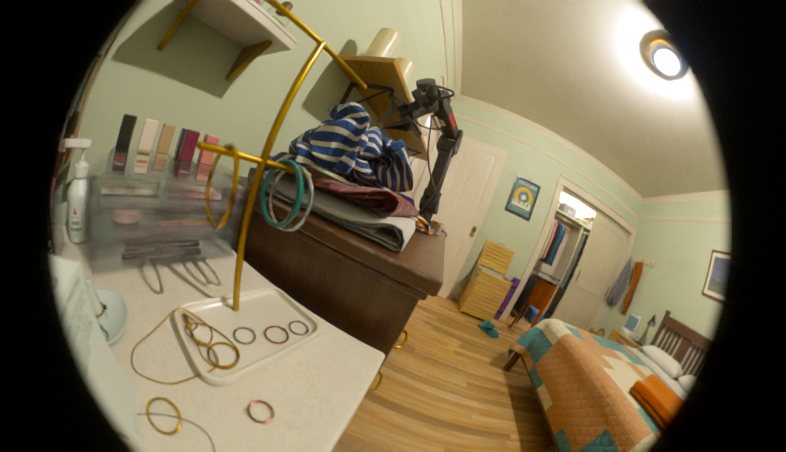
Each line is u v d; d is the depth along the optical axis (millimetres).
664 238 1031
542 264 2879
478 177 2302
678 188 709
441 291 2477
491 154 2234
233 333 145
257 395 106
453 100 2425
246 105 334
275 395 115
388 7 496
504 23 911
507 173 2342
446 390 976
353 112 294
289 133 499
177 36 100
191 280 176
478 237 2493
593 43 535
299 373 150
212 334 128
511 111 2175
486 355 1464
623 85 627
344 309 282
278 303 227
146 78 98
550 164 2155
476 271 2350
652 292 1057
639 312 1180
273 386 123
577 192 2041
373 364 201
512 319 2499
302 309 228
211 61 198
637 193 1612
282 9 82
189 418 50
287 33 220
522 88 1625
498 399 938
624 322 1395
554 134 2048
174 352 88
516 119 2224
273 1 71
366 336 276
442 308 2183
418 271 242
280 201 308
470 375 1162
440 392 951
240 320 168
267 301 220
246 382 112
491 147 2227
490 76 1717
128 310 69
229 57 226
